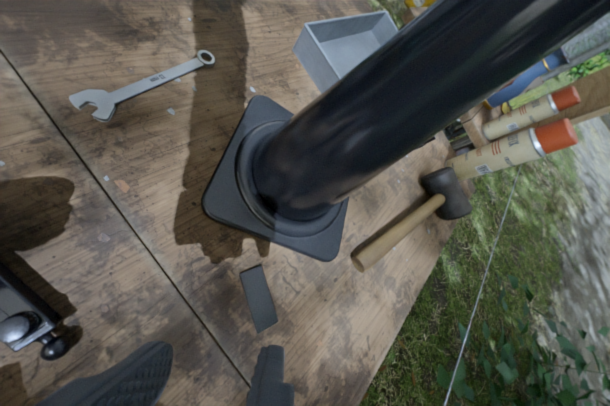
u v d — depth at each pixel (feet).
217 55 1.012
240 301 0.806
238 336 0.775
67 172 0.657
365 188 1.287
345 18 1.328
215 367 0.720
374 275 1.157
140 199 0.731
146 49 0.860
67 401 0.199
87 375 0.579
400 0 9.302
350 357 0.971
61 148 0.664
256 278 0.832
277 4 1.299
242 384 0.746
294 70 1.235
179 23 0.957
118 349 0.619
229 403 0.715
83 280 0.619
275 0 1.299
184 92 0.893
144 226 0.718
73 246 0.625
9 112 0.627
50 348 0.523
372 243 1.119
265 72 1.128
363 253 1.064
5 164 0.599
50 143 0.655
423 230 1.467
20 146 0.622
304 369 0.860
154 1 0.925
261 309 0.814
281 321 0.861
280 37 1.244
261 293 0.828
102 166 0.702
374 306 1.107
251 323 0.806
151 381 0.291
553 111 2.029
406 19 2.378
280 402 0.213
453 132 3.935
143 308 0.667
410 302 1.241
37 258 0.586
